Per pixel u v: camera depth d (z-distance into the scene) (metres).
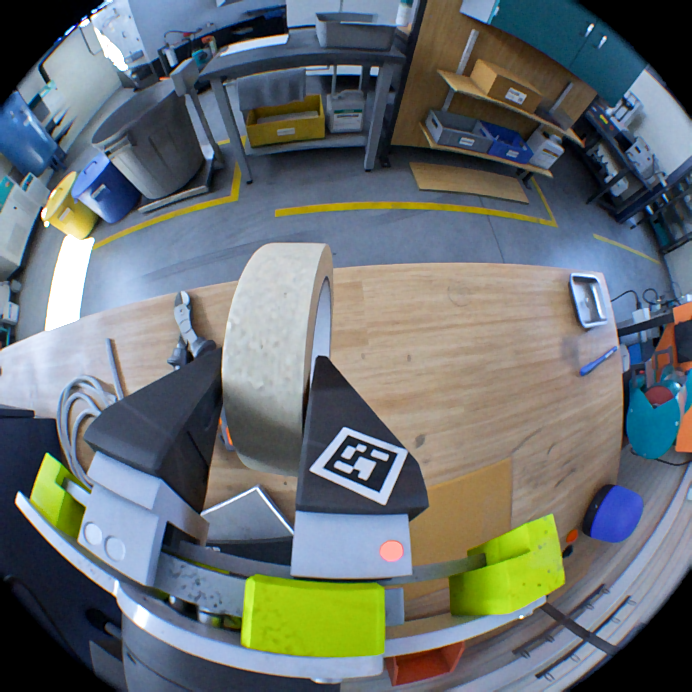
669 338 0.409
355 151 1.390
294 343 0.077
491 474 0.266
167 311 0.280
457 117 0.952
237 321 0.079
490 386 0.284
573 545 0.243
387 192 1.342
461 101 0.860
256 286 0.083
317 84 1.551
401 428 0.272
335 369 0.091
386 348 0.285
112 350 0.267
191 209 1.278
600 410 0.286
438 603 0.230
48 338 0.260
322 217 1.294
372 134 1.056
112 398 0.250
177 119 0.784
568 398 0.287
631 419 0.322
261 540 0.227
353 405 0.073
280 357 0.076
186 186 1.219
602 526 0.194
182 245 1.240
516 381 0.286
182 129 0.868
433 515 0.256
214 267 1.226
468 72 0.648
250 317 0.079
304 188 1.322
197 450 0.065
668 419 0.195
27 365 0.245
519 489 0.264
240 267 1.231
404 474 0.052
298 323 0.078
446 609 0.227
